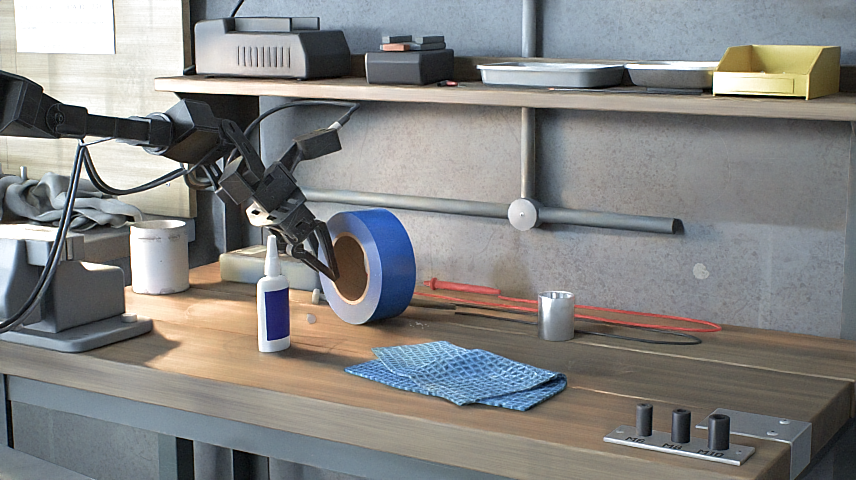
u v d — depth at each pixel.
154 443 2.136
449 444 1.182
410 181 1.803
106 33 1.996
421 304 1.602
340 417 1.242
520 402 1.228
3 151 2.158
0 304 1.386
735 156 1.561
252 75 1.711
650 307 1.648
